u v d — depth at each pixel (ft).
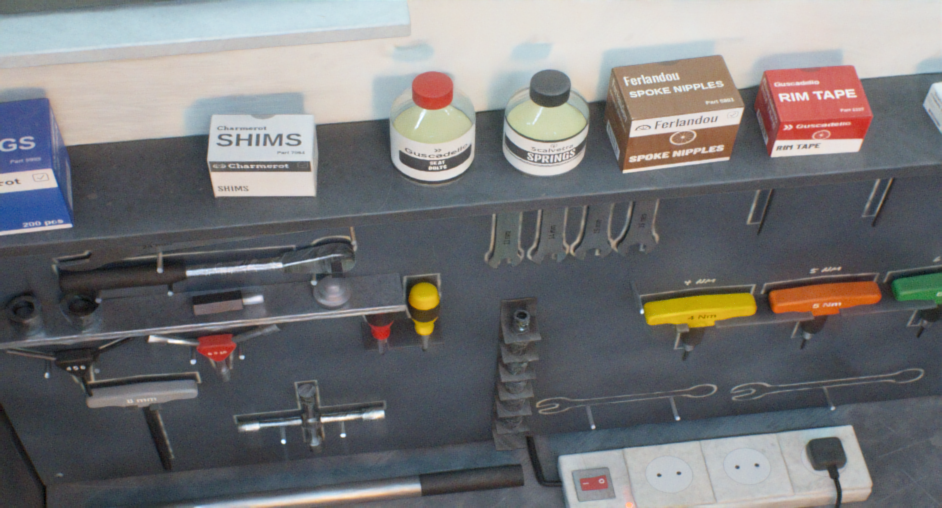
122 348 5.059
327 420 5.585
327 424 5.714
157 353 5.114
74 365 5.000
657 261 4.992
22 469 5.569
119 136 4.198
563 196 4.122
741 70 4.278
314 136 4.057
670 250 4.943
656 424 6.091
